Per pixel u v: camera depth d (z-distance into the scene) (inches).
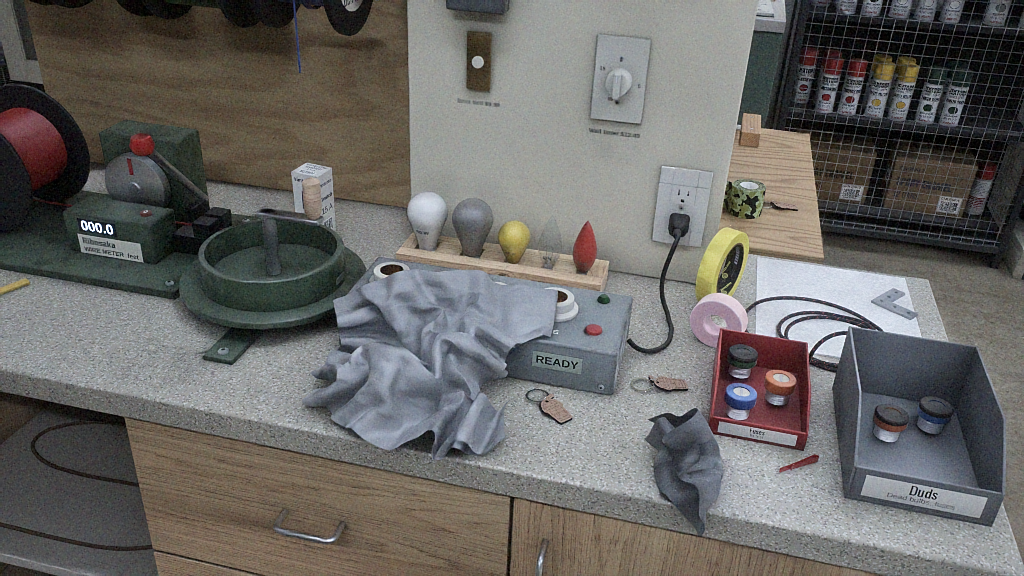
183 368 42.03
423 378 37.76
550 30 46.20
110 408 40.94
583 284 48.15
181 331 44.78
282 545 44.42
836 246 136.29
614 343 40.87
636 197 49.42
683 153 47.55
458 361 39.25
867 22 121.89
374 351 38.31
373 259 52.22
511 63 47.56
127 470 59.47
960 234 141.71
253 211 57.27
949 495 34.70
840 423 39.20
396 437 38.06
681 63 45.33
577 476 36.51
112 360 42.38
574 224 51.17
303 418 39.11
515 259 49.69
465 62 48.18
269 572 45.69
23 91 52.73
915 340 40.34
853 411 36.86
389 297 40.73
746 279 51.84
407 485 40.27
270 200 58.84
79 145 53.59
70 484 58.14
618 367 42.01
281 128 58.08
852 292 50.77
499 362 39.50
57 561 52.55
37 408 64.28
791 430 38.19
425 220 49.12
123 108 60.42
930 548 33.83
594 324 41.94
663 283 47.42
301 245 49.59
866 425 39.99
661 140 47.51
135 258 49.69
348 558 43.65
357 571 43.94
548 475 36.50
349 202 59.05
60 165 53.86
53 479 58.49
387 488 40.68
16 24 142.78
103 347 43.30
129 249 49.49
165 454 43.35
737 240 47.27
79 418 63.99
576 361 40.86
